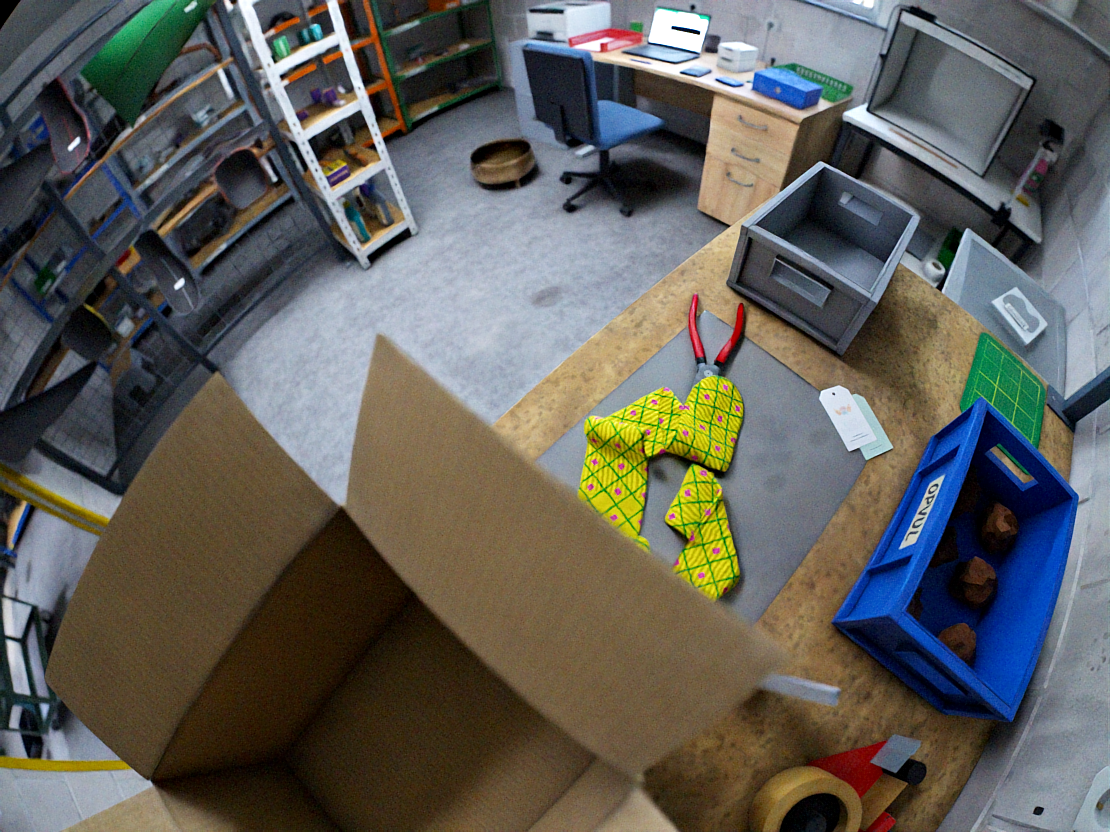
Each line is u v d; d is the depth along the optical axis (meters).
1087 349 0.575
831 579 0.428
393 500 0.217
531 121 2.314
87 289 0.751
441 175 2.274
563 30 1.703
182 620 0.179
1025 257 1.224
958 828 0.269
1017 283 0.740
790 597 0.421
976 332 0.598
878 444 0.496
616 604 0.164
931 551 0.322
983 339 0.588
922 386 0.541
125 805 0.095
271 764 0.288
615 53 1.600
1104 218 0.611
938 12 0.920
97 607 0.136
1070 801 0.167
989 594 0.366
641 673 0.166
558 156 2.330
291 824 0.236
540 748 0.350
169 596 0.175
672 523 0.438
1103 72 0.542
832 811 0.292
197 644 0.183
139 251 0.852
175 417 1.516
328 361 1.639
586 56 1.199
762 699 0.376
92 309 0.765
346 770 0.319
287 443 1.465
